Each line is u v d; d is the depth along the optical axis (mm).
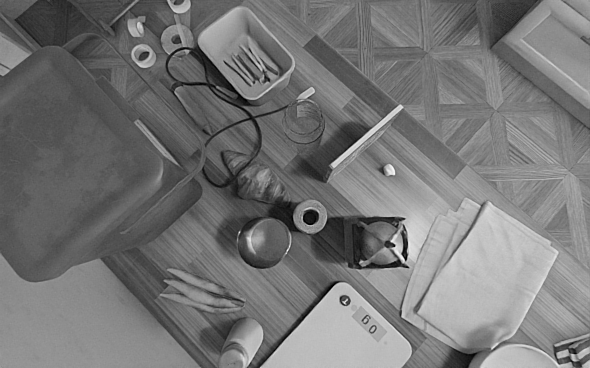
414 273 508
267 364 474
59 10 1584
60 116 331
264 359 492
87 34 370
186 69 566
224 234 521
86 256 346
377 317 483
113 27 1568
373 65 1529
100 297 443
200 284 500
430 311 484
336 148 542
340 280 509
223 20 520
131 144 323
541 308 501
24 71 336
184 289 496
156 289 509
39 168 323
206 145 540
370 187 532
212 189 533
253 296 506
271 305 504
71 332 358
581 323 497
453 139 1471
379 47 1543
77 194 319
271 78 559
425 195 529
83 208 316
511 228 516
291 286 508
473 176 534
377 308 502
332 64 566
